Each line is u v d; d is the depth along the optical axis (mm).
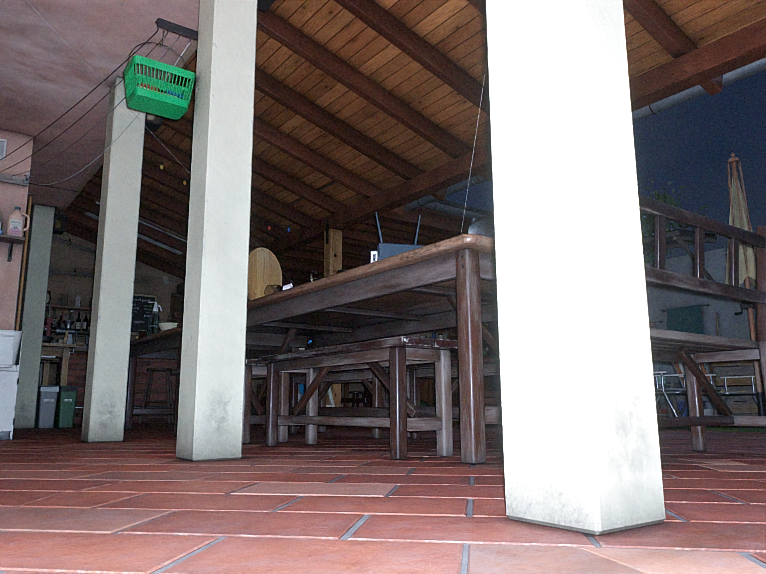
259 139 6116
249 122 2626
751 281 5515
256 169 6420
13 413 4013
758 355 2591
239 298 2480
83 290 9935
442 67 4454
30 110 4440
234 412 2397
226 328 2429
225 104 2573
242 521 1083
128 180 3919
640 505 1022
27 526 1048
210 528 1022
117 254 3812
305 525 1044
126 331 3775
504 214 1175
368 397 10086
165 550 868
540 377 1068
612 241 1090
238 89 2619
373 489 1494
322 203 6835
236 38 2651
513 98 1188
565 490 1005
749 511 1177
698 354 2787
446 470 1934
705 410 6668
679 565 778
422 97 4981
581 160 1072
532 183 1128
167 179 7206
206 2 2706
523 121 1161
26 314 6264
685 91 4291
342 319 4143
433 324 3916
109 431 3637
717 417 2556
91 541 929
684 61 3790
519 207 1147
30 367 6215
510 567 769
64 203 6454
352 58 4737
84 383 7891
